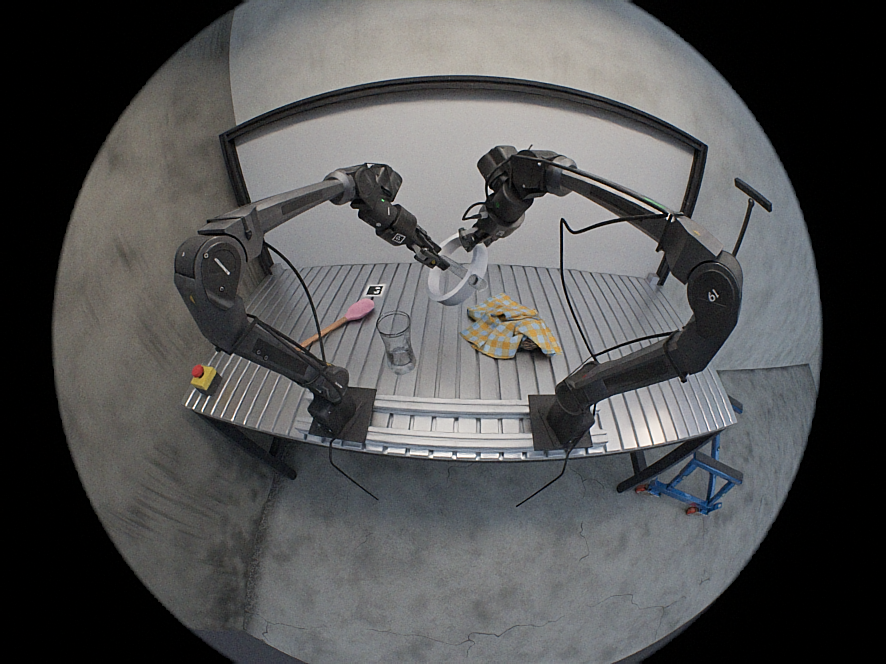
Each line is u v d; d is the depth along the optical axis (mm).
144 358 478
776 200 376
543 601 691
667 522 800
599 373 341
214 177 659
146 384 480
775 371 1200
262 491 1006
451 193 791
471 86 511
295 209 278
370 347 723
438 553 901
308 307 842
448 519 1010
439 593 769
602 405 549
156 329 528
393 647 563
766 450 760
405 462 1210
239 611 512
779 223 449
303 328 771
